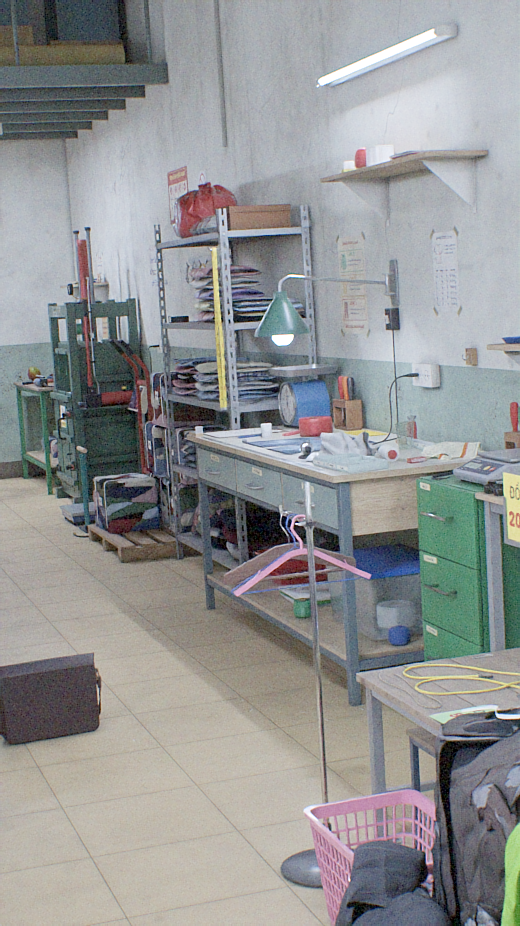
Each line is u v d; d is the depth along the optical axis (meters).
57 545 8.488
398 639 4.997
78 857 3.709
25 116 10.063
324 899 3.361
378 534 6.220
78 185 11.441
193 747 4.557
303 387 6.370
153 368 9.699
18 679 4.680
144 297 9.746
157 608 6.614
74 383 9.798
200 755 4.473
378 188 5.765
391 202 5.750
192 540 7.552
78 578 7.443
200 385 7.198
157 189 9.152
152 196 9.287
